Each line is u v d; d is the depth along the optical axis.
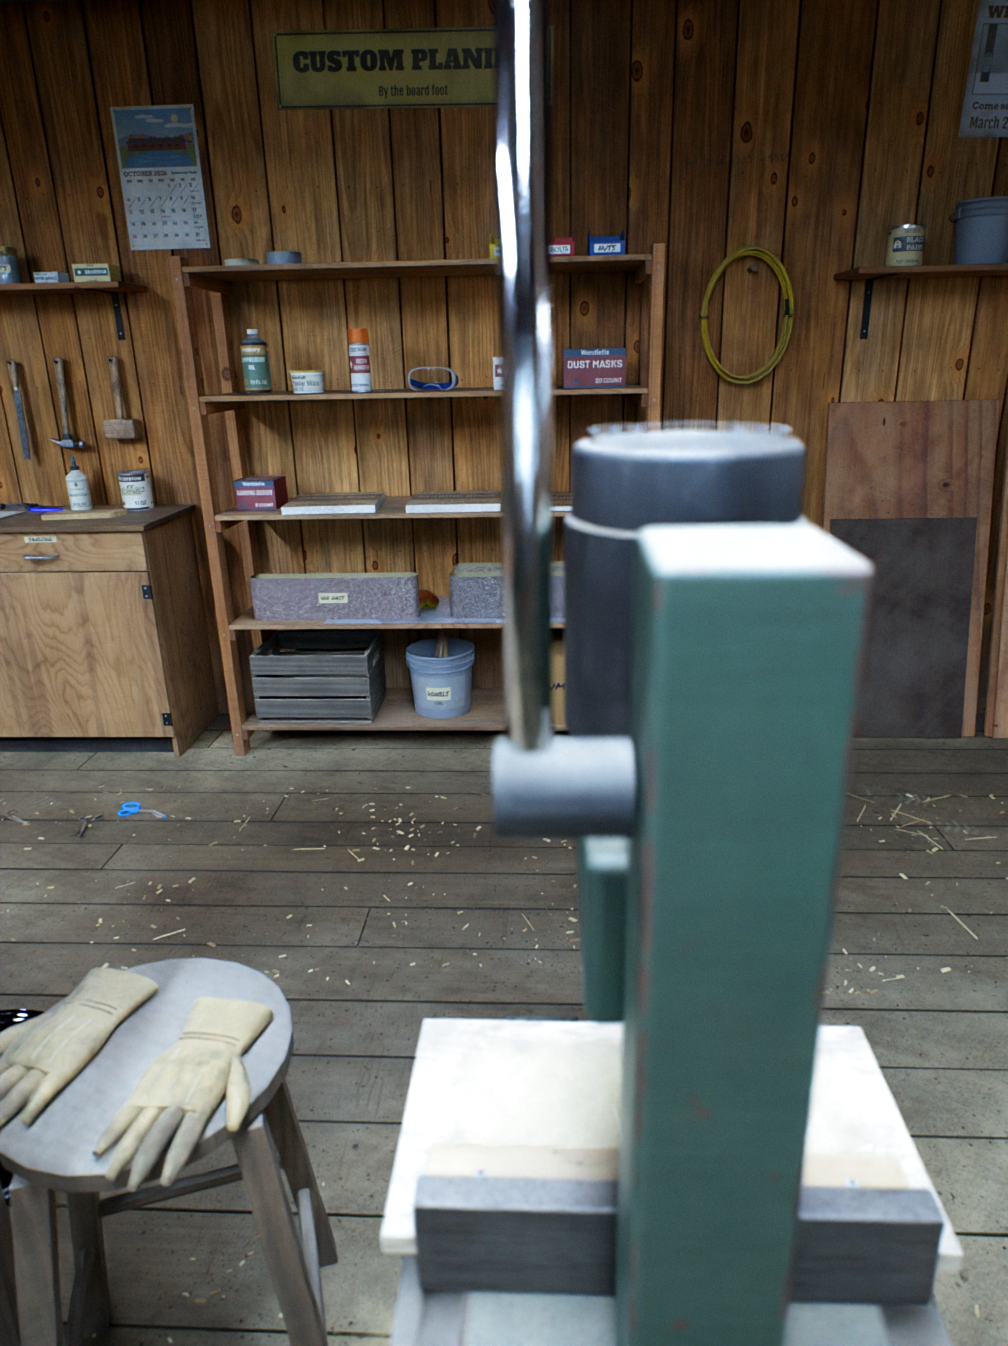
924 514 3.124
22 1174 0.881
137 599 3.002
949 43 2.735
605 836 0.383
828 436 3.098
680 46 2.772
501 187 0.340
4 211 3.025
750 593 0.318
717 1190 0.411
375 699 3.234
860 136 2.828
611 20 2.758
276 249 3.022
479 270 2.829
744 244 2.946
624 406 3.135
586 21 2.762
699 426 3.144
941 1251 0.599
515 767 0.374
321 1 2.779
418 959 2.111
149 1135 0.863
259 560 3.385
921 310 2.986
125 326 3.128
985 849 2.521
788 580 0.316
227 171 2.950
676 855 0.354
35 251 3.062
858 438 3.094
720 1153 0.404
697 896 0.360
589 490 0.484
